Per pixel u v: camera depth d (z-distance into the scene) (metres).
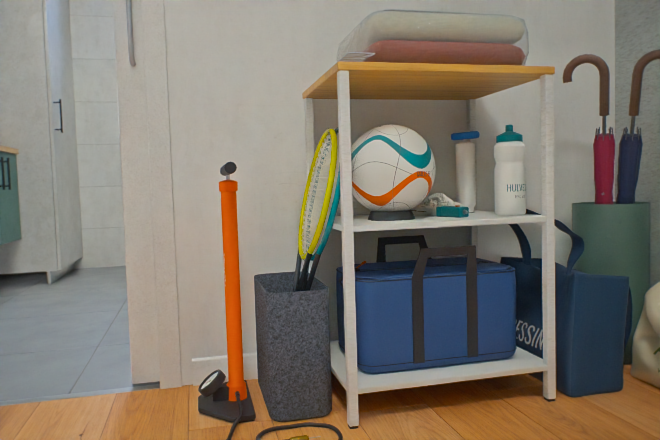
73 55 3.891
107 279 3.422
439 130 1.673
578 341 1.353
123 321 2.304
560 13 1.752
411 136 1.290
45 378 1.623
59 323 2.303
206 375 1.530
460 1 1.670
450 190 1.691
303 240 1.495
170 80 1.483
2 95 3.191
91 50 3.917
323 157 1.488
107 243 4.002
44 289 3.133
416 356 1.309
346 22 1.590
